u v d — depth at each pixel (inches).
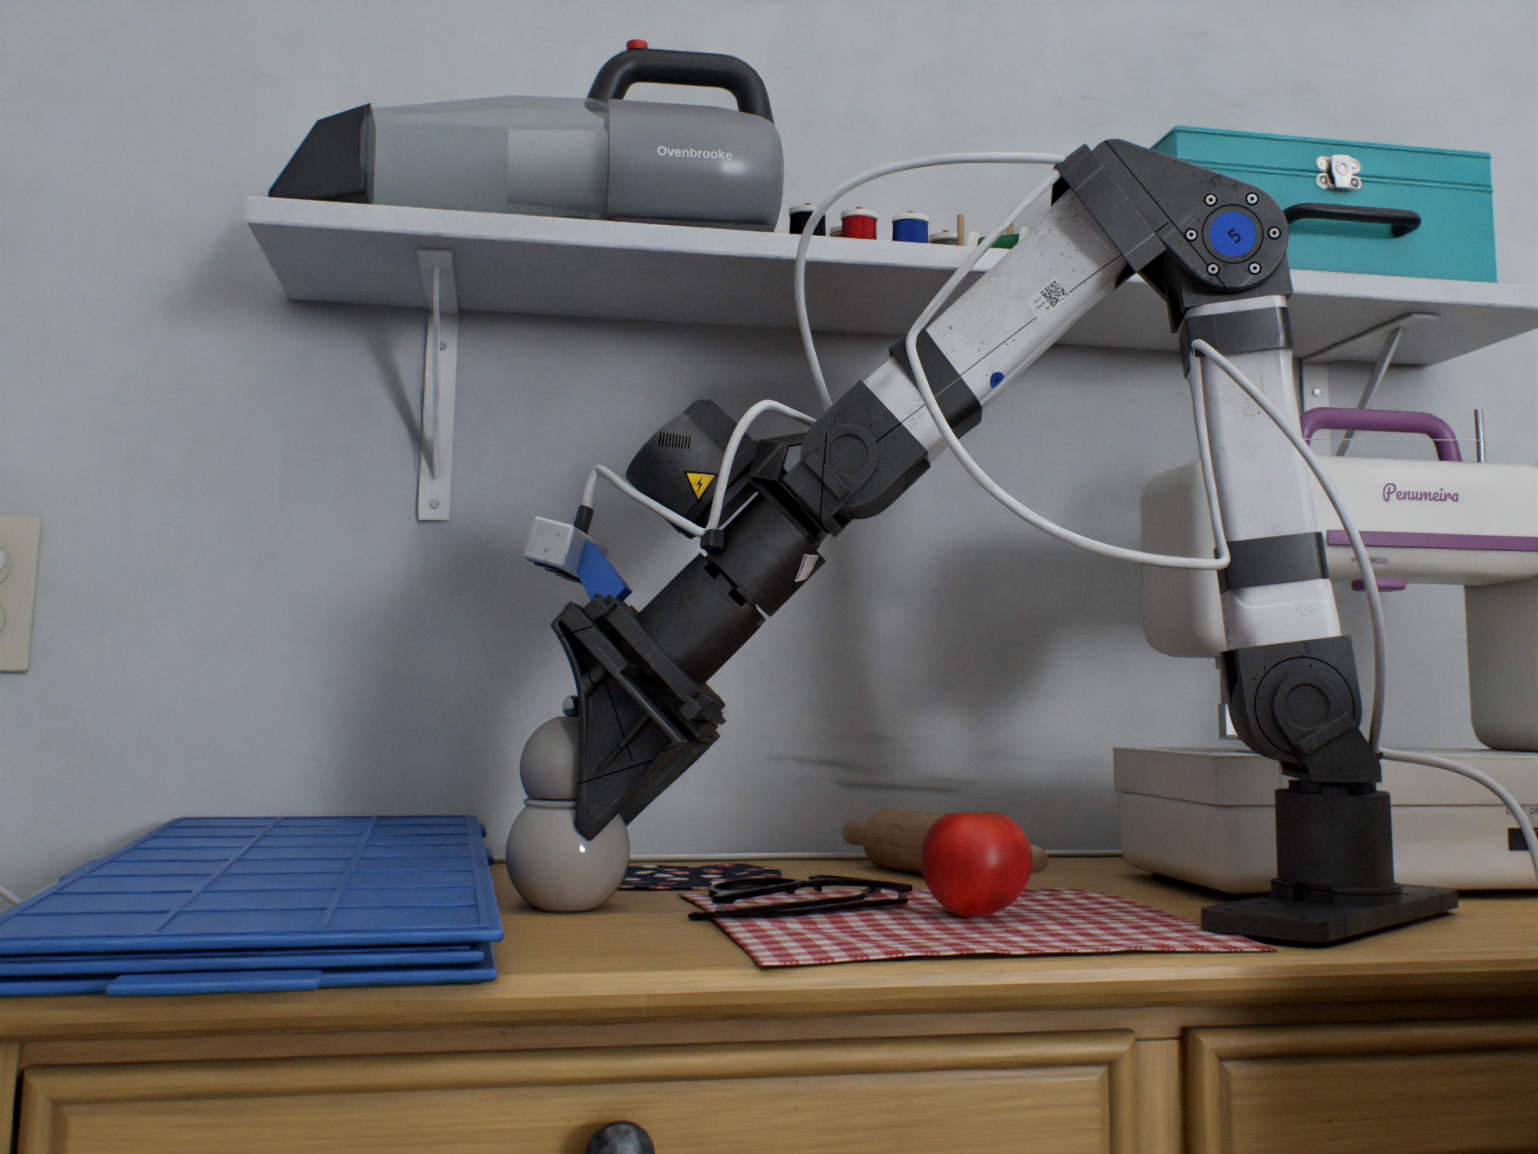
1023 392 53.45
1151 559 32.36
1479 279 48.84
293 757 46.99
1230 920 32.07
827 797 50.05
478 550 48.99
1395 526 41.58
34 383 47.09
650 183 43.83
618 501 50.10
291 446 48.32
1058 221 36.52
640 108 44.46
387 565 48.37
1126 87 55.97
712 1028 28.79
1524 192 58.68
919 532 51.97
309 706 47.30
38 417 46.97
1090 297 36.80
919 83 54.37
